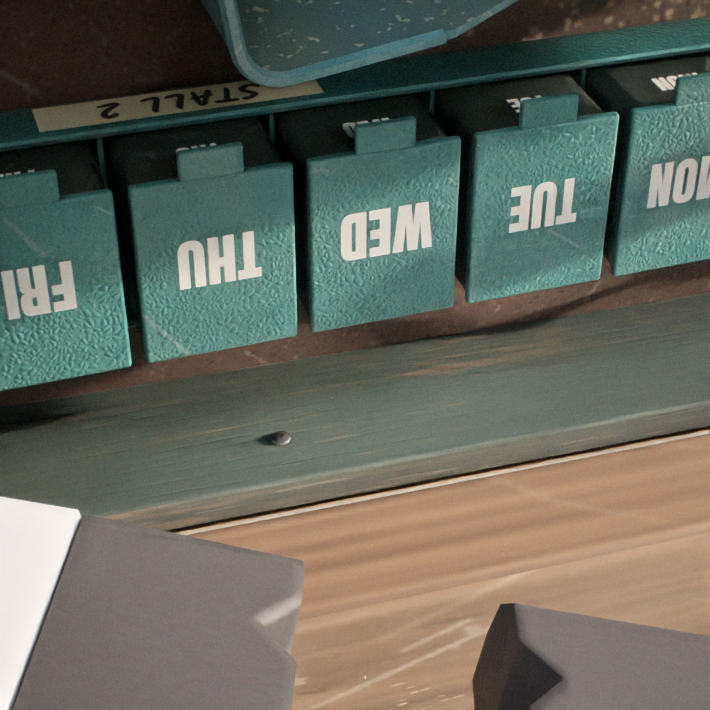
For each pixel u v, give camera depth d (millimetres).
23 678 53
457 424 609
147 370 616
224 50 544
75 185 516
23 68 522
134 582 59
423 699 239
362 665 229
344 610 222
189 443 590
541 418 616
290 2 497
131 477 572
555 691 60
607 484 246
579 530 237
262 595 61
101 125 520
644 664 63
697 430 646
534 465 616
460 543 233
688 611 249
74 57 526
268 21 490
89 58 528
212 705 54
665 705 61
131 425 596
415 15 483
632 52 577
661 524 239
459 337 657
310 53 471
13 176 482
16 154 536
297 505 586
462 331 661
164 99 535
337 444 595
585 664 62
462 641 234
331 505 589
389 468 591
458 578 228
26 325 515
